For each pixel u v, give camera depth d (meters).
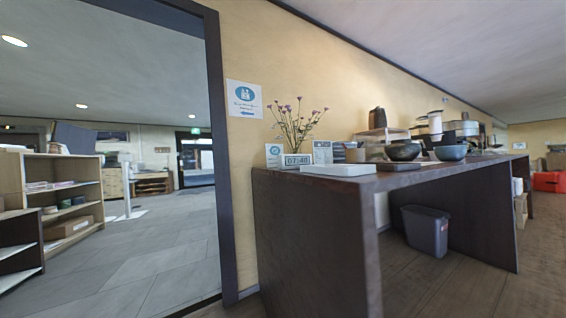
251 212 0.745
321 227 0.252
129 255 1.070
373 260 0.185
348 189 0.195
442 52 1.323
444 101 2.111
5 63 1.257
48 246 1.082
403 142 0.686
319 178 0.249
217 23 0.684
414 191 1.165
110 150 3.031
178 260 0.995
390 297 0.681
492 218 0.840
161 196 2.965
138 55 1.222
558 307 0.611
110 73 1.446
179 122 3.281
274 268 0.498
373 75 1.304
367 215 0.182
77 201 1.373
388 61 1.400
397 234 1.218
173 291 0.756
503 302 0.639
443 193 1.016
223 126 0.682
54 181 1.392
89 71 1.404
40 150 2.610
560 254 0.917
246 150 0.743
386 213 1.332
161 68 1.399
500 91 2.236
